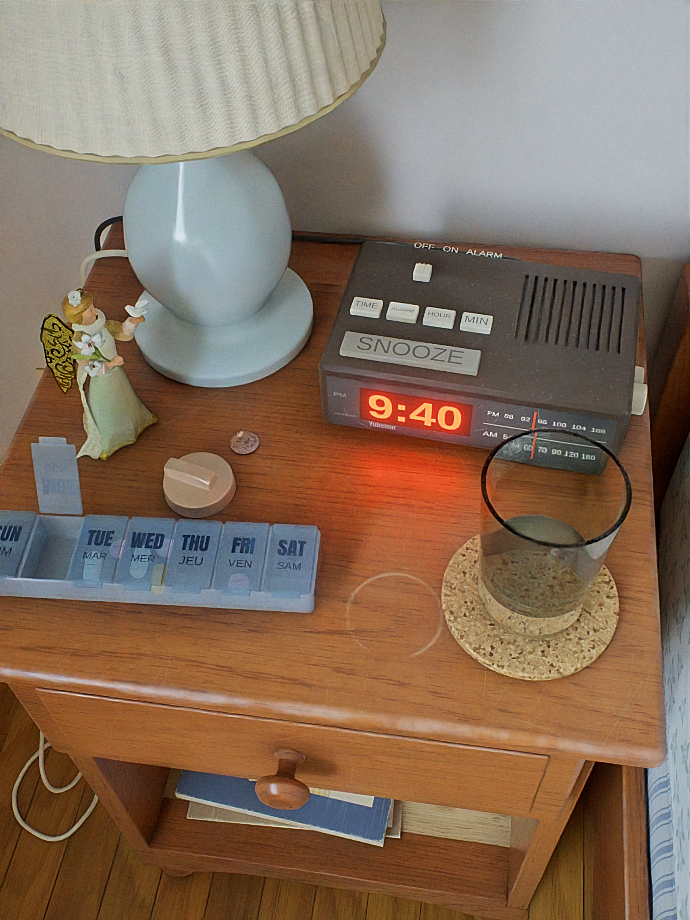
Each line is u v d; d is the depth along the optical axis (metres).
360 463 0.620
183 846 0.936
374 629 0.546
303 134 0.717
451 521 0.590
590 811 1.089
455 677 0.527
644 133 0.675
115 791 0.818
